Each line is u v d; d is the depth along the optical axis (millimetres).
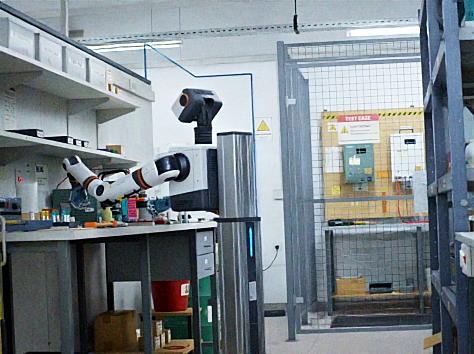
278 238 10047
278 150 10081
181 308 6669
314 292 9897
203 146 4255
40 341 5295
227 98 10170
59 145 4874
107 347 5948
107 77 6062
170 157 4211
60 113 5819
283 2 10131
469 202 3257
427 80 5609
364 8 10019
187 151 4280
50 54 4828
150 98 7927
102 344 5952
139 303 7423
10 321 4717
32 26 5394
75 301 5929
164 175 4192
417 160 9667
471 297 3126
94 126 6493
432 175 5586
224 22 10204
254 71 10144
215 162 4301
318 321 8996
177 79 10246
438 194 4393
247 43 10164
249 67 10152
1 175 4790
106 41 8837
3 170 4819
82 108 5925
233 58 10139
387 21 8523
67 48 5089
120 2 7784
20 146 4759
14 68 4654
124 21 10345
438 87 4411
